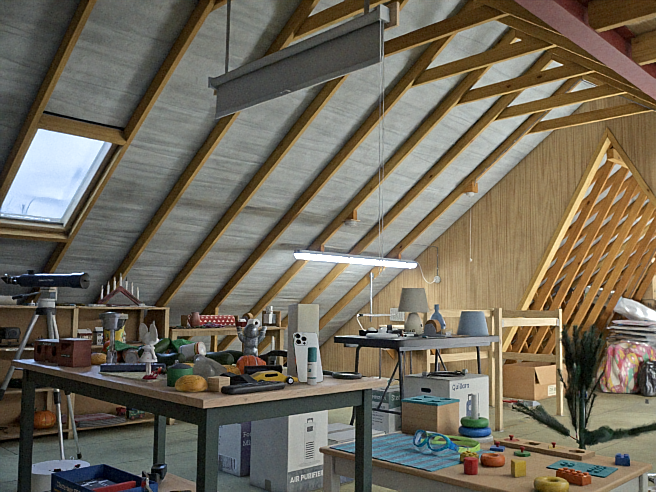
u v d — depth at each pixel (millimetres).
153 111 4133
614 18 3118
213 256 5785
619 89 4895
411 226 6878
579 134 6254
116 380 1690
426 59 4703
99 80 3768
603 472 1713
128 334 5211
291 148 5004
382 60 2548
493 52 4340
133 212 4851
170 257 5523
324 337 8400
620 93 4907
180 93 4102
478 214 7008
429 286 7404
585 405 3535
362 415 1782
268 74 3075
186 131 4395
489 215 6909
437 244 7368
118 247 5122
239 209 5210
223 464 3606
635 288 8450
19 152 3835
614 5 3122
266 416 1543
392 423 4426
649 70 3935
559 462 1824
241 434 3515
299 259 6427
